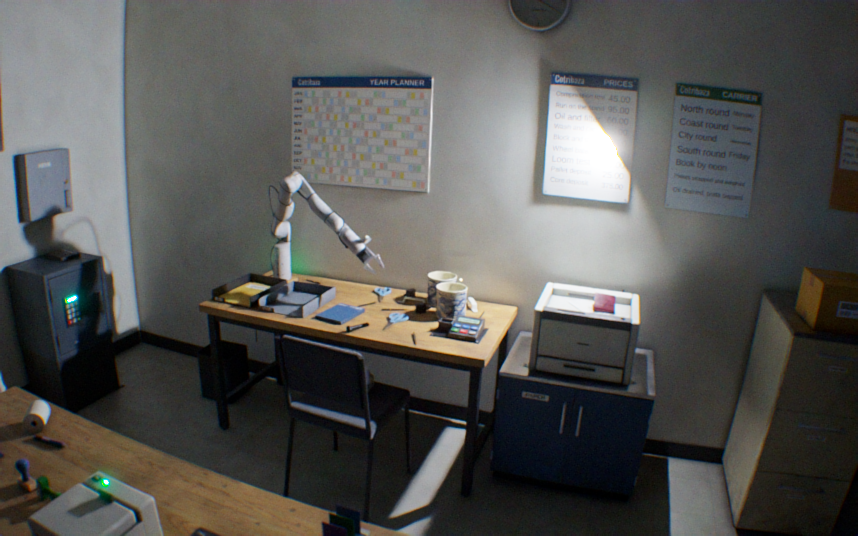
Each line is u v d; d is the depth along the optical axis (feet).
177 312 12.758
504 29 8.879
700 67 8.013
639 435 7.953
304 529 3.785
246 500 4.031
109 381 10.867
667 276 8.976
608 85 8.549
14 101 9.135
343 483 8.844
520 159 9.334
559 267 9.556
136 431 9.692
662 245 8.889
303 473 9.024
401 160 10.003
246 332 12.159
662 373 9.377
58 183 10.193
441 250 10.189
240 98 10.812
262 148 10.910
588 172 8.995
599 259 9.295
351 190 10.488
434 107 9.595
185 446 9.433
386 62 9.671
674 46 8.067
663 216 8.775
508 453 8.740
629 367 7.944
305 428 10.356
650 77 8.317
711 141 8.217
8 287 9.605
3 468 3.921
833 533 7.290
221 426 10.069
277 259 10.522
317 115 10.326
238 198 11.382
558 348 8.236
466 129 9.509
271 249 11.401
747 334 8.722
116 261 12.419
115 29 11.182
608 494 8.558
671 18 7.969
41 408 4.567
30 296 9.332
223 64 10.761
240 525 3.754
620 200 8.930
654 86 8.331
